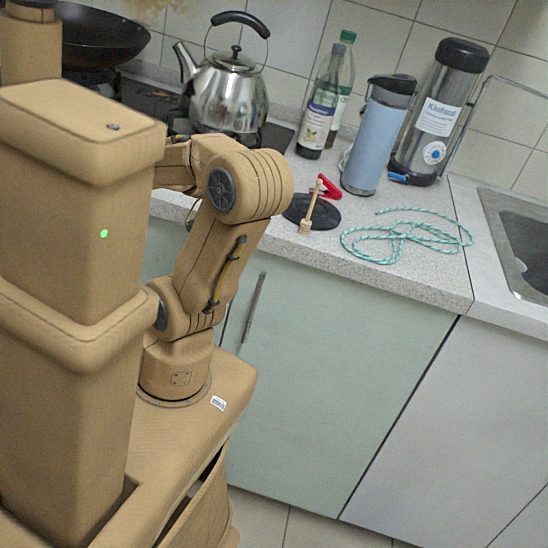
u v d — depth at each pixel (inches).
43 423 19.02
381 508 50.68
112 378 18.23
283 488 51.96
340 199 42.88
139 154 14.03
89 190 13.51
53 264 15.47
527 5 45.80
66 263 15.18
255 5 50.15
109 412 19.33
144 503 24.77
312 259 36.11
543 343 37.04
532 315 35.46
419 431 44.11
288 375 43.56
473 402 41.23
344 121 54.36
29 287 16.55
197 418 29.14
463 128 47.44
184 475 27.41
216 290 23.84
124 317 17.05
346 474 48.88
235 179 19.82
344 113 53.93
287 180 20.96
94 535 24.16
